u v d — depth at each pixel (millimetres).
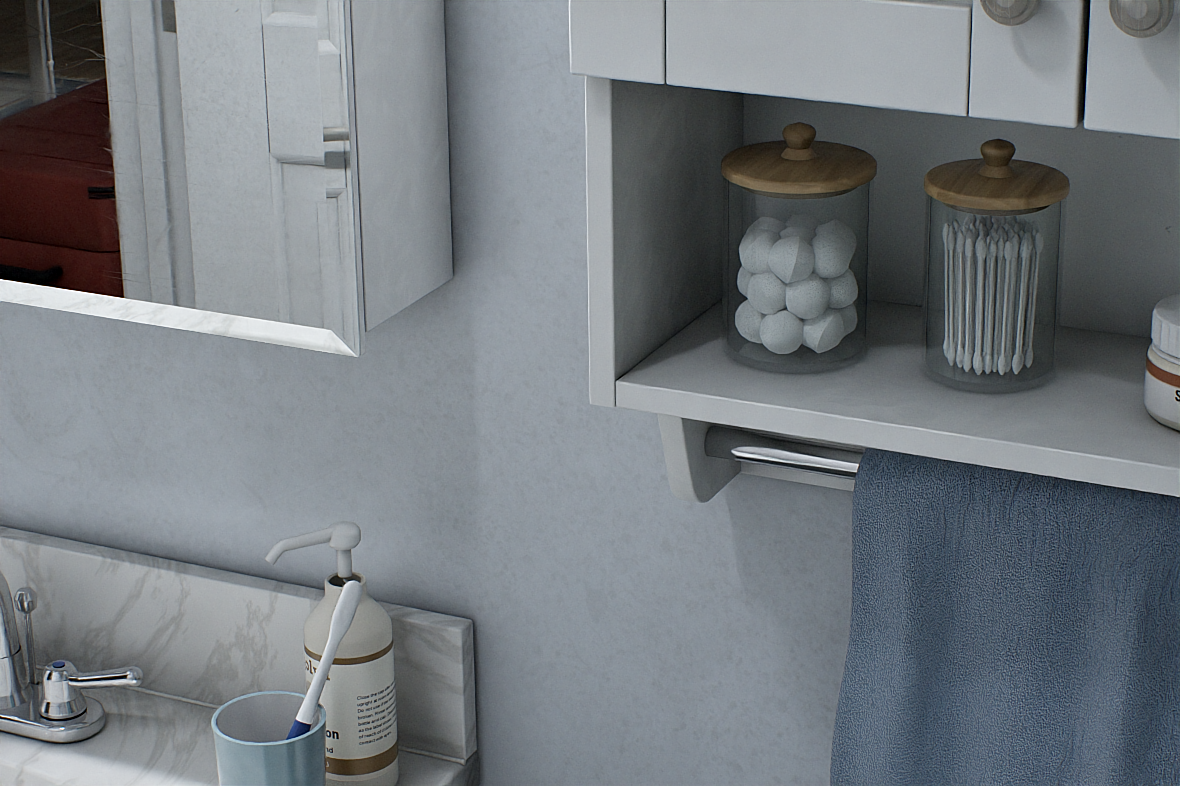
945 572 1596
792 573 1718
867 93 1359
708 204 1591
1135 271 1547
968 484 1564
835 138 1599
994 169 1460
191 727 1907
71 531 1968
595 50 1417
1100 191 1540
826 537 1699
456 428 1792
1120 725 1549
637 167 1490
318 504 1863
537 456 1772
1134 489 1391
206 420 1880
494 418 1777
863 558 1610
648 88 1488
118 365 1898
